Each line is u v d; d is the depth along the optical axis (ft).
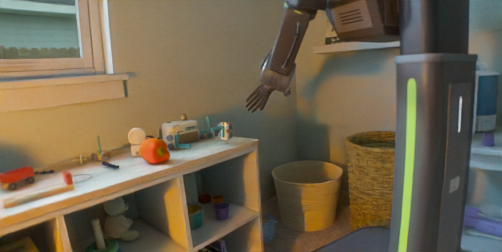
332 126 5.793
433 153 1.819
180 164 2.651
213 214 3.579
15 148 2.595
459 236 2.199
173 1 3.858
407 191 1.981
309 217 4.848
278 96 5.781
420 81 1.796
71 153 3.005
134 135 2.951
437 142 1.807
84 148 3.112
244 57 4.989
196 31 4.194
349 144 4.254
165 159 2.704
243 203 3.758
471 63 1.945
